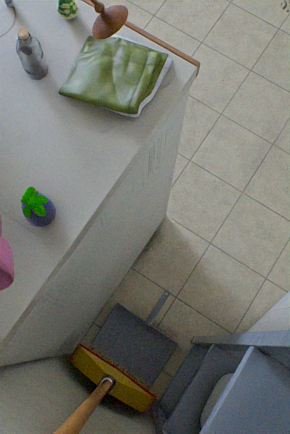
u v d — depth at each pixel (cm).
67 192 71.9
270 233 162.9
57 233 70.2
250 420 63.6
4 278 62.6
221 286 158.1
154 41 78.9
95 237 81.7
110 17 60.8
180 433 98.3
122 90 73.5
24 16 79.9
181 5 186.7
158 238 162.2
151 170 92.8
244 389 64.7
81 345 122.7
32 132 74.4
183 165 169.2
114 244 103.4
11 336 68.9
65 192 71.9
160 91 76.4
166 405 135.2
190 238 162.3
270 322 134.2
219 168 169.0
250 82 178.0
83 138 74.2
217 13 185.9
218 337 101.9
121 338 153.2
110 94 73.3
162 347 152.6
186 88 79.0
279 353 58.6
